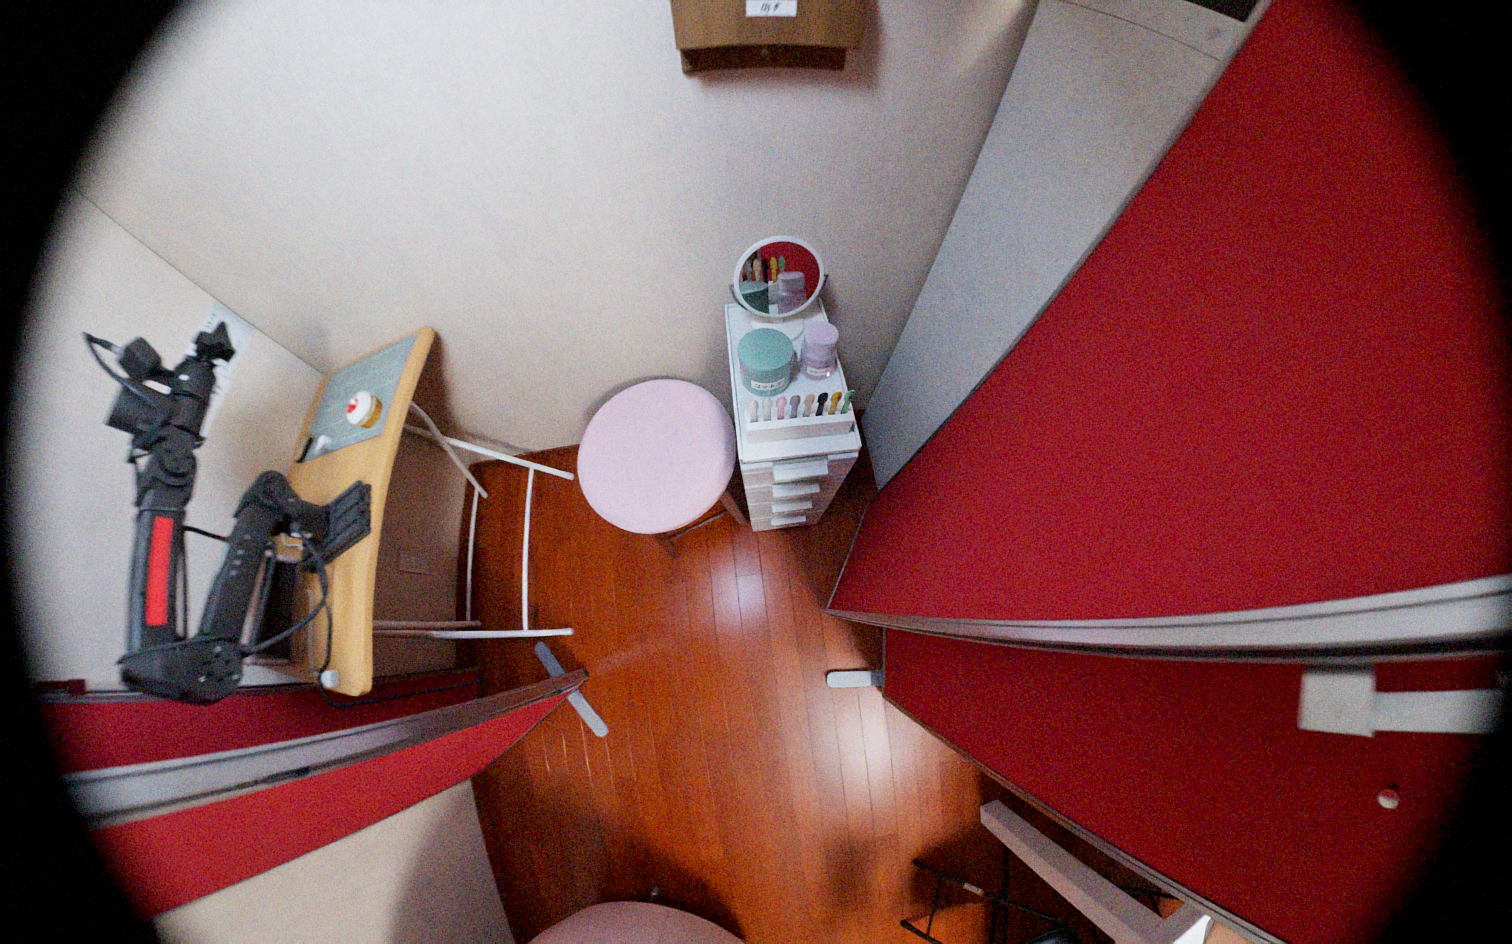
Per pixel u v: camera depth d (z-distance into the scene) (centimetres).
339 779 19.9
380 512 37.7
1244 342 7.4
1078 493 18.6
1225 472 8.1
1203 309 9.8
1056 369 25.5
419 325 49.7
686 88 27.7
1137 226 15.2
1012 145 29.4
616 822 76.5
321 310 35.0
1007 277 40.1
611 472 65.3
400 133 19.6
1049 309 28.9
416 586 76.7
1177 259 11.5
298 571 32.1
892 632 88.3
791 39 20.3
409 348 46.8
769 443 55.4
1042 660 33.6
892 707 90.3
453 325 53.3
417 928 28.3
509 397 80.3
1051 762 27.3
